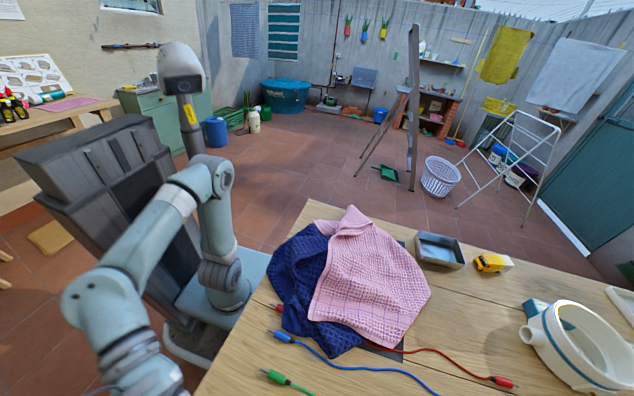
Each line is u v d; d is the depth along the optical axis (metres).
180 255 0.574
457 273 0.384
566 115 1.743
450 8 2.555
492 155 2.702
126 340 0.175
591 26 1.650
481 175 2.426
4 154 0.961
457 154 2.918
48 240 1.073
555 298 0.336
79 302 0.180
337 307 0.304
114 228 0.356
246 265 0.706
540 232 1.593
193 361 0.591
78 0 1.123
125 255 0.228
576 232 1.516
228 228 0.458
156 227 0.260
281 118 3.404
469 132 3.249
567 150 1.761
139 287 0.231
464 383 0.232
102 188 0.321
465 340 0.279
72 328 0.749
